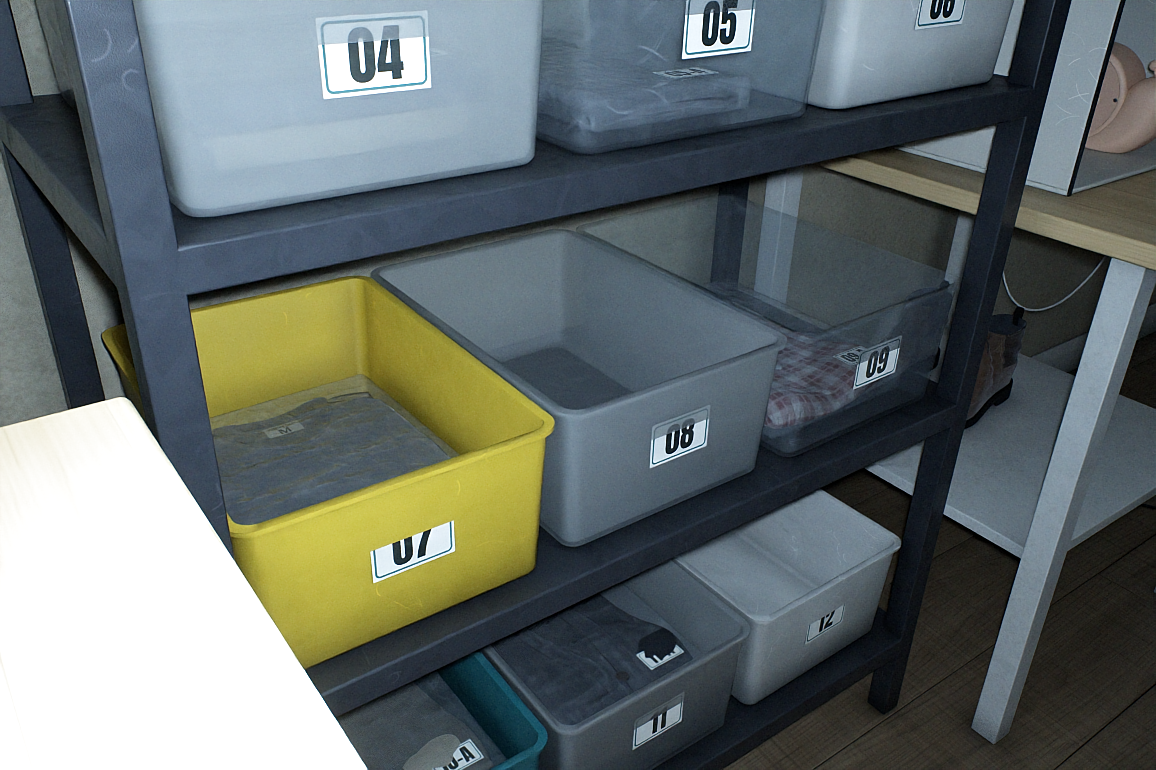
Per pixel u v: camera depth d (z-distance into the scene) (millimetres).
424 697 1109
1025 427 1489
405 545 742
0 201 863
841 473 1039
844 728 1346
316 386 1058
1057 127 1105
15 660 233
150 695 225
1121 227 1025
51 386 951
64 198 615
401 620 776
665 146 737
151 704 222
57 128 736
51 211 844
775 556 1436
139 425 328
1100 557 1694
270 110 608
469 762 989
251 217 573
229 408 1009
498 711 1028
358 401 1015
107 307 952
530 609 824
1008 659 1269
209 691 226
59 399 960
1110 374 1060
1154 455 1428
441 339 912
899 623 1296
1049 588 1212
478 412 880
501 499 782
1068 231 1044
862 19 815
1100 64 1051
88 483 298
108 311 954
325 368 1056
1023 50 961
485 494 768
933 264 1801
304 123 627
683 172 729
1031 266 2024
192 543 273
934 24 875
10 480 298
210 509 605
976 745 1327
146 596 254
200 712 220
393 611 766
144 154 500
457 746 1005
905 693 1405
